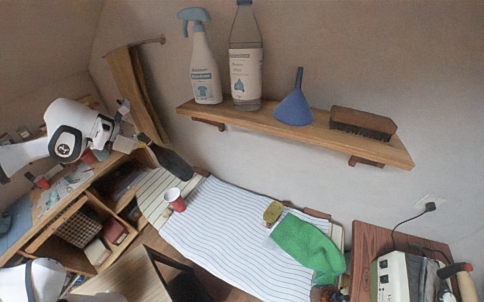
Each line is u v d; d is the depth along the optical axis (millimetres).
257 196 702
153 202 679
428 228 400
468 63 144
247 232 567
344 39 259
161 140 755
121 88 594
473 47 125
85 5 388
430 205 332
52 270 184
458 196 278
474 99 164
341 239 506
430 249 380
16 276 123
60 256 655
